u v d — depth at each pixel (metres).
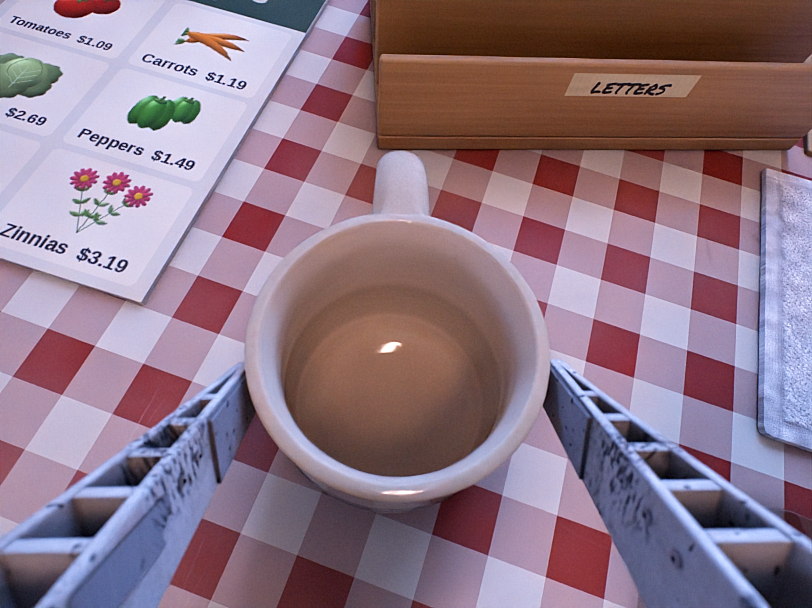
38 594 0.070
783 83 0.254
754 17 0.262
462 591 0.189
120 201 0.248
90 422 0.205
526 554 0.196
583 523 0.203
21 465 0.196
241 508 0.195
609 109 0.263
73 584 0.062
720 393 0.233
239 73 0.292
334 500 0.199
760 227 0.278
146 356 0.218
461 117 0.261
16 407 0.205
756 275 0.264
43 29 0.295
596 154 0.292
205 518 0.193
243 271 0.240
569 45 0.270
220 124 0.274
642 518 0.084
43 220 0.239
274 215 0.256
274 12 0.318
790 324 0.247
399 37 0.259
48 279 0.230
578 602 0.190
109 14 0.305
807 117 0.279
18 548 0.068
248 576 0.185
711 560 0.066
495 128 0.270
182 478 0.092
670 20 0.261
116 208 0.246
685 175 0.291
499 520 0.201
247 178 0.265
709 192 0.287
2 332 0.218
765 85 0.255
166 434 0.101
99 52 0.291
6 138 0.259
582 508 0.205
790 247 0.268
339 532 0.194
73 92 0.276
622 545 0.092
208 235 0.247
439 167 0.278
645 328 0.245
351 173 0.272
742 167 0.297
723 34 0.271
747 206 0.284
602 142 0.286
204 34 0.304
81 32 0.297
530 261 0.256
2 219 0.238
